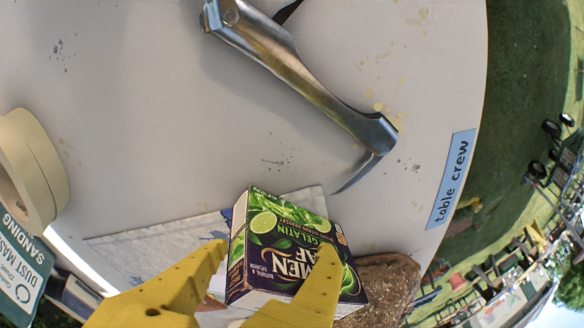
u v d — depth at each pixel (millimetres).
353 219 176
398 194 167
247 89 111
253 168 138
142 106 106
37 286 121
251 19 80
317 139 131
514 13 601
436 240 225
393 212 179
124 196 139
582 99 934
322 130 128
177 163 129
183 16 84
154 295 55
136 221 154
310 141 132
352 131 118
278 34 86
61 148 108
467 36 99
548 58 707
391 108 125
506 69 793
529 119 990
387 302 162
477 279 2286
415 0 88
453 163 156
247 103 115
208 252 91
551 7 448
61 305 199
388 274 179
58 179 109
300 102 118
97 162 120
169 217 154
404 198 171
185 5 81
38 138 88
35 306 97
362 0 89
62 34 66
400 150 143
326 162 141
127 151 120
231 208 152
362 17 94
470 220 1612
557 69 740
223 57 100
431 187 169
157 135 117
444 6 88
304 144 132
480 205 1383
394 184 160
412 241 214
